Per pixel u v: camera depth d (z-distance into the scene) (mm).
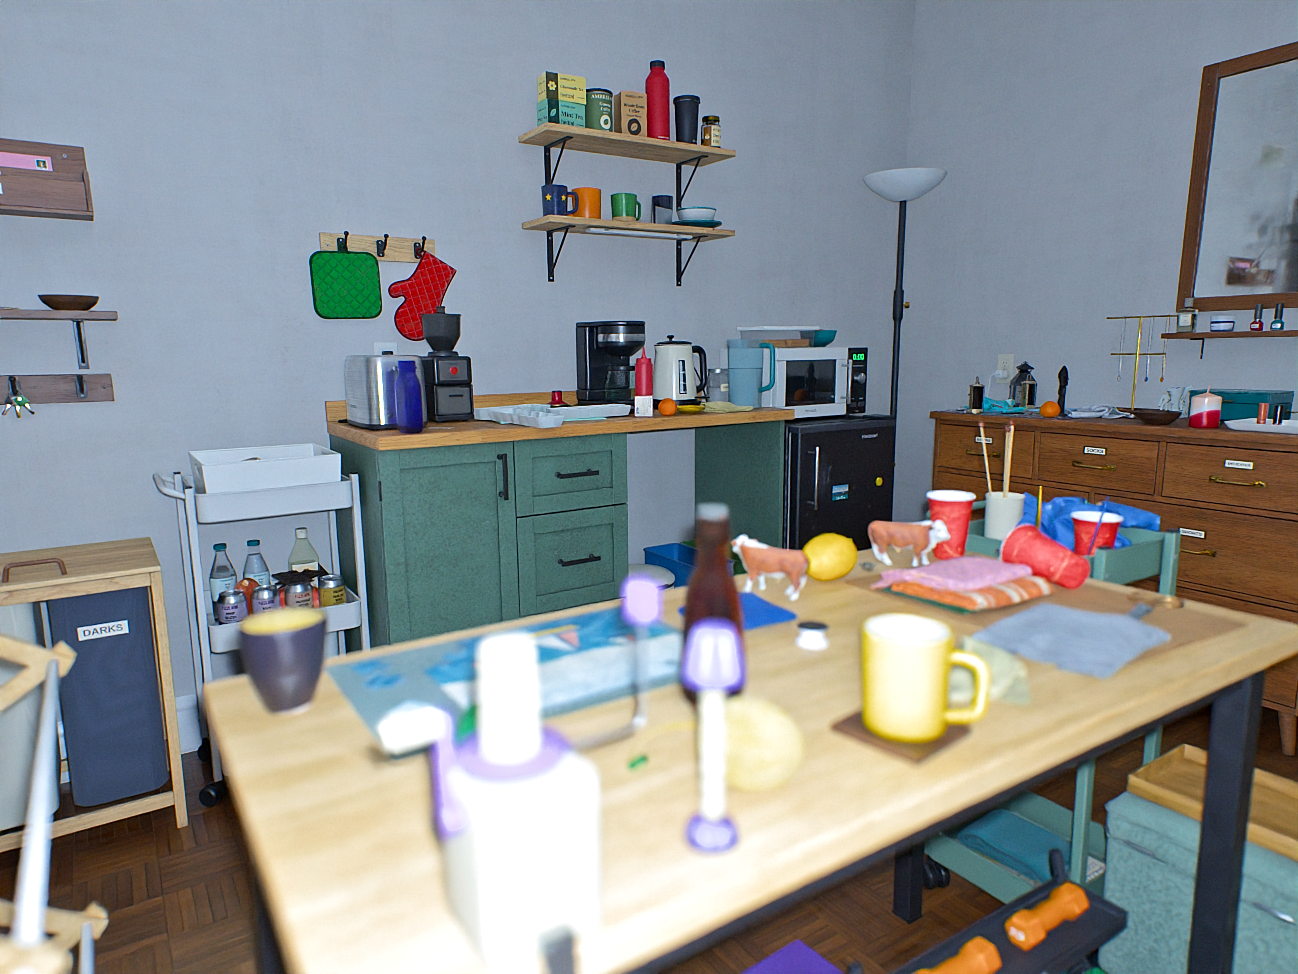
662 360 2766
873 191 3533
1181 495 2409
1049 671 960
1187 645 1035
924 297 3610
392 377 2163
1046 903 1210
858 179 3477
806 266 3390
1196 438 2363
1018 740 796
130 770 1947
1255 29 2553
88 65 2058
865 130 3460
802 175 3312
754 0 3074
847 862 721
